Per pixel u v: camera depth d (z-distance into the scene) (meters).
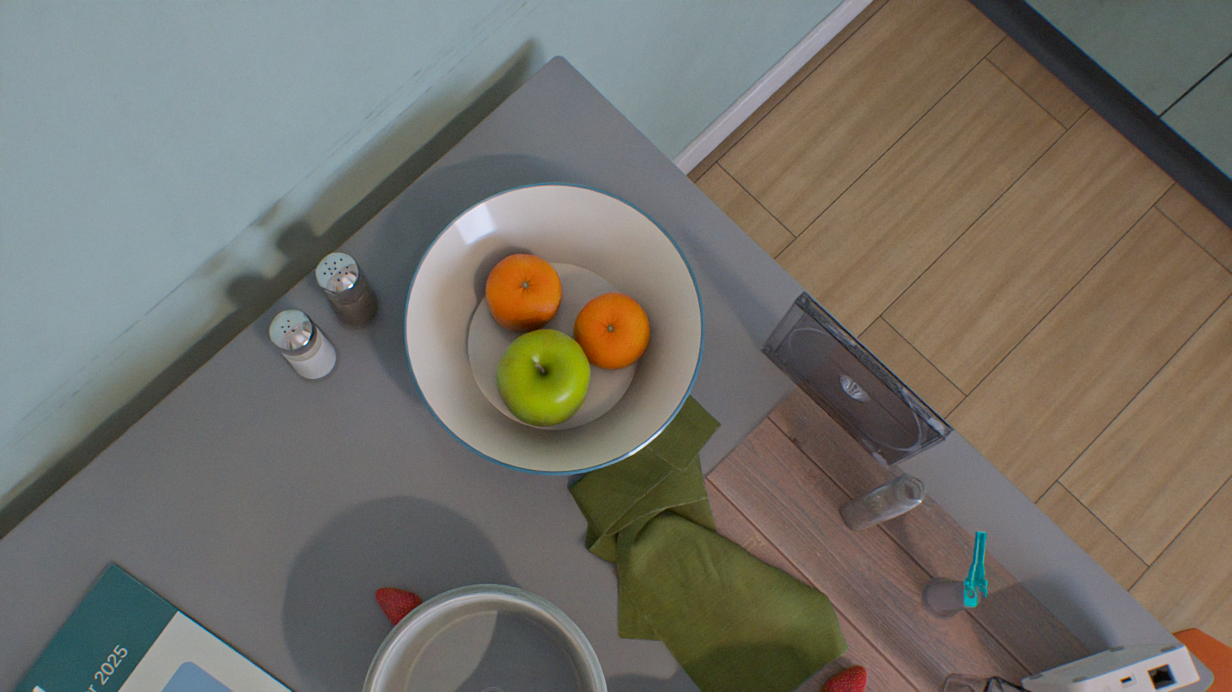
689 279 0.824
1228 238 1.696
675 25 1.193
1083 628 0.833
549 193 0.841
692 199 0.903
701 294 0.885
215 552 0.834
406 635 0.721
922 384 1.639
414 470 0.850
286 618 0.825
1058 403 1.636
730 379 0.870
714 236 0.896
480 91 0.946
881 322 1.658
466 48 0.868
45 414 0.807
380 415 0.859
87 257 0.698
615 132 0.914
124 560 0.832
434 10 0.788
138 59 0.595
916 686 0.821
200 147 0.699
